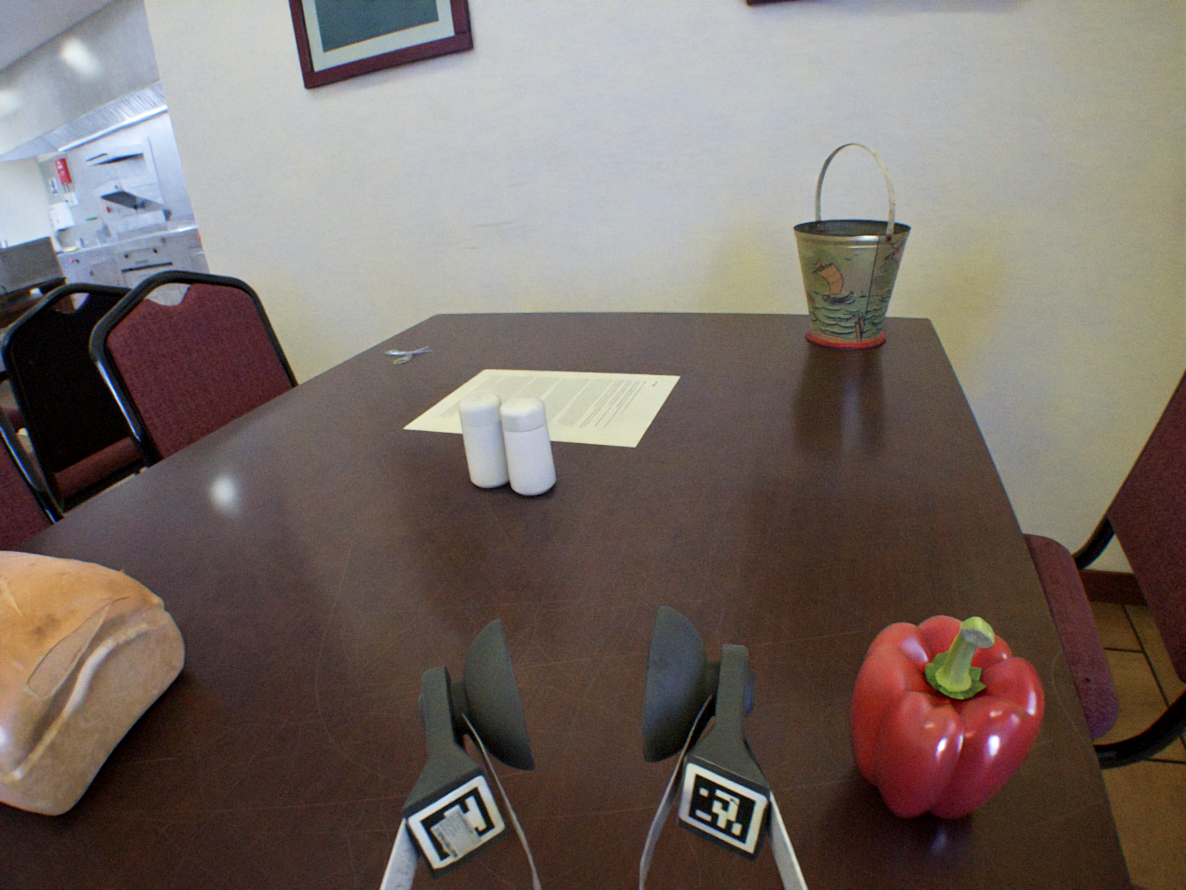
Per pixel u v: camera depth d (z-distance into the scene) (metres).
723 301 1.351
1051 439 1.211
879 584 0.417
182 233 4.995
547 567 0.478
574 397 0.788
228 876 0.267
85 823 0.290
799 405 0.699
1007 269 1.106
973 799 0.230
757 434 0.645
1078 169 0.977
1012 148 1.009
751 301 1.328
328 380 0.965
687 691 0.143
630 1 1.131
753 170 1.204
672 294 1.386
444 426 0.747
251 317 1.244
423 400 0.836
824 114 1.108
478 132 1.369
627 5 1.137
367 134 1.467
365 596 0.465
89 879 0.260
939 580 0.412
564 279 1.463
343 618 0.444
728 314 1.069
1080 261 1.045
